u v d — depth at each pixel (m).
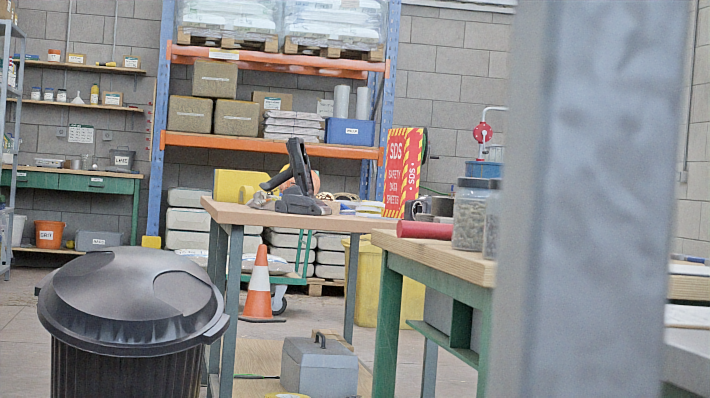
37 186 11.116
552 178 0.331
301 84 11.988
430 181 12.178
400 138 4.514
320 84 12.012
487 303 1.750
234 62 11.685
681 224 8.708
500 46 12.239
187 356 3.720
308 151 10.831
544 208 0.331
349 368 4.420
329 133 10.965
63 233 11.723
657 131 0.334
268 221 4.065
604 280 0.333
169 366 3.669
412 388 6.331
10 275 10.660
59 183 11.141
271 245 11.126
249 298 8.718
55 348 3.713
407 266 2.361
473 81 12.211
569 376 0.333
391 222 4.123
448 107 12.184
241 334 7.931
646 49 0.334
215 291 3.828
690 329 1.220
